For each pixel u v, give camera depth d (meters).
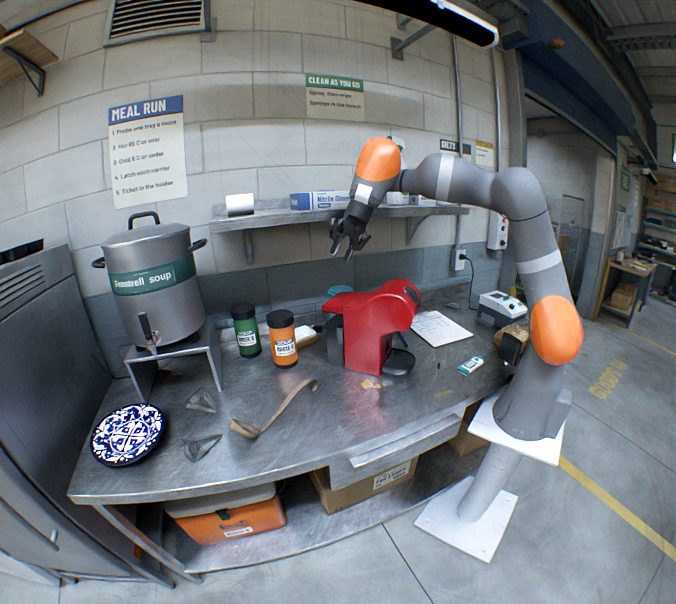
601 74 1.203
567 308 0.559
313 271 1.189
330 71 0.918
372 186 0.717
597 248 2.576
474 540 0.897
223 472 0.535
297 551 0.816
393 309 0.776
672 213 2.603
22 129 0.500
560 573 0.582
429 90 1.095
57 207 0.686
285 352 0.912
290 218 0.801
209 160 0.885
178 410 0.720
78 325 0.751
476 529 0.950
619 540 0.567
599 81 1.208
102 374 0.859
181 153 0.834
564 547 0.698
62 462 0.453
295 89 0.902
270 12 0.734
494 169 1.399
